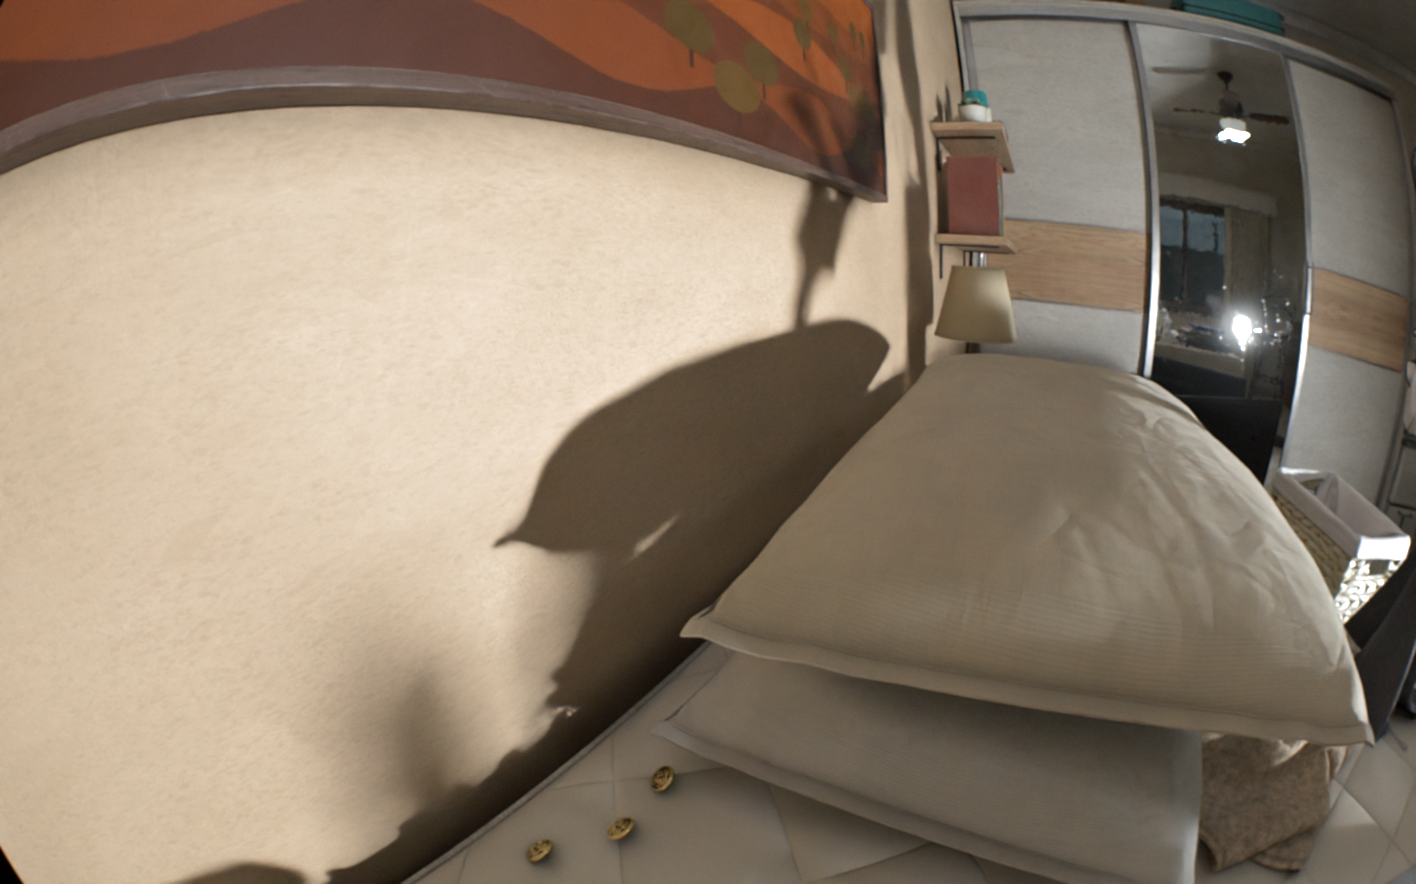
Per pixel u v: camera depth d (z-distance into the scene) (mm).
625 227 389
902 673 209
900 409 415
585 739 426
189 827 116
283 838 174
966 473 269
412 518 276
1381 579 211
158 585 139
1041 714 243
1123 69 1299
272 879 154
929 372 616
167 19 72
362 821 231
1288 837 107
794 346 662
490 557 328
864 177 736
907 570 227
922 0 1160
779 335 624
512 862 252
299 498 214
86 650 91
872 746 266
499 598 337
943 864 240
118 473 122
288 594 208
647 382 440
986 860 233
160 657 134
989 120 1267
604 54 300
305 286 202
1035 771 217
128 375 124
